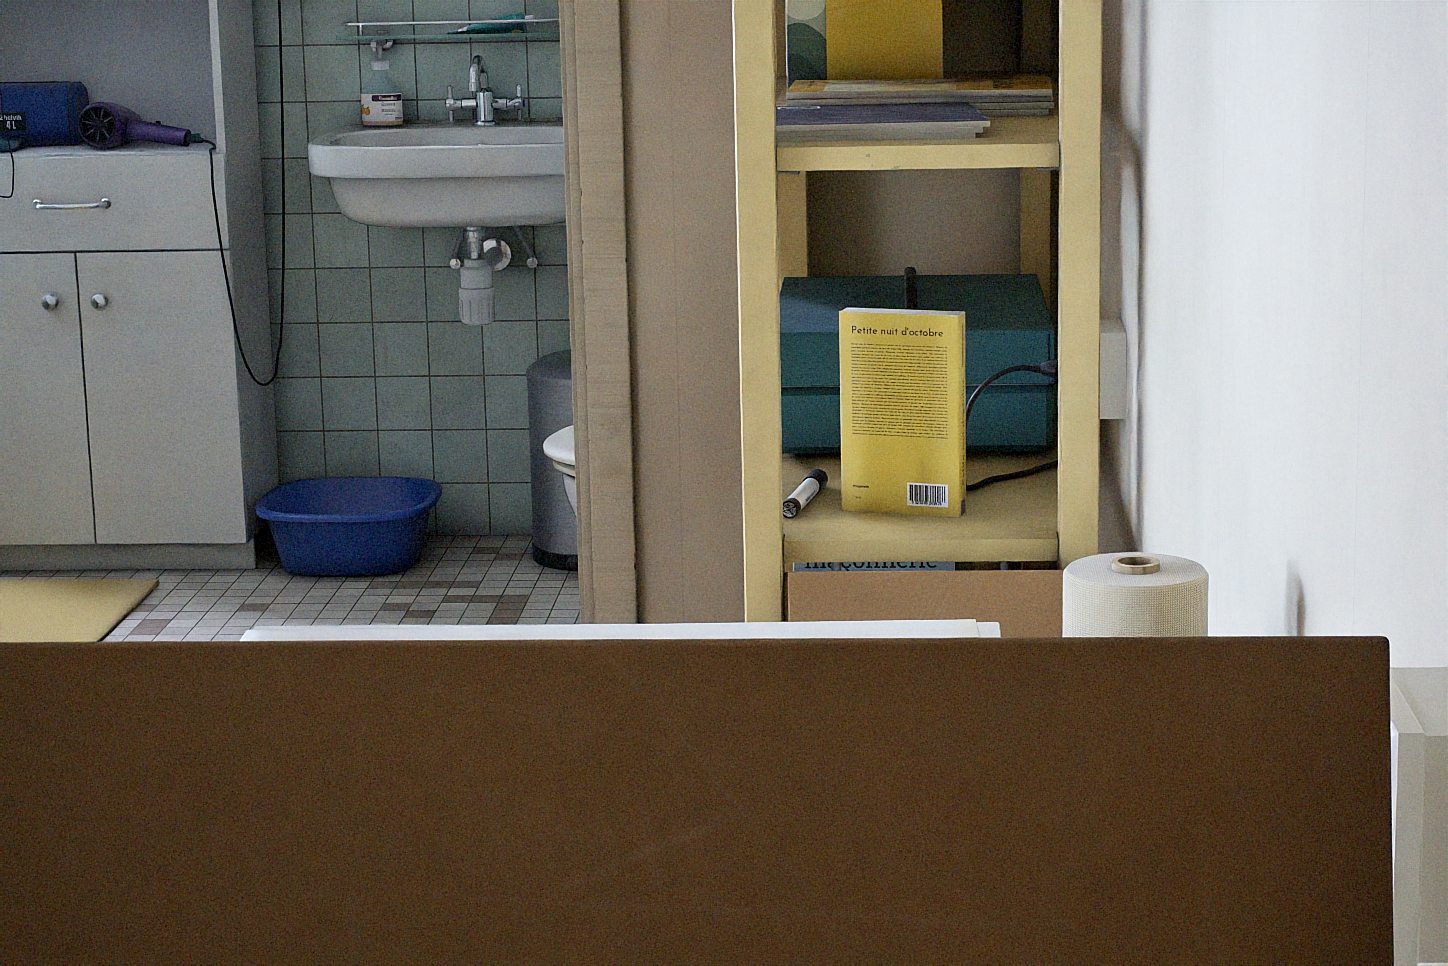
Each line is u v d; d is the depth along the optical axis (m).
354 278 5.538
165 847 0.487
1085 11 2.270
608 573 3.255
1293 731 0.475
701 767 0.482
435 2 5.413
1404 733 0.902
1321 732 0.475
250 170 5.407
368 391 5.585
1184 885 0.476
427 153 5.013
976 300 2.850
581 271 3.191
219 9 5.172
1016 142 2.329
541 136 5.331
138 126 5.292
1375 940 0.473
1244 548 1.634
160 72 5.452
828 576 2.360
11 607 5.136
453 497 5.621
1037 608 2.352
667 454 3.232
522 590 5.209
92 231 5.242
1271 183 1.501
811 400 2.698
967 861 0.478
